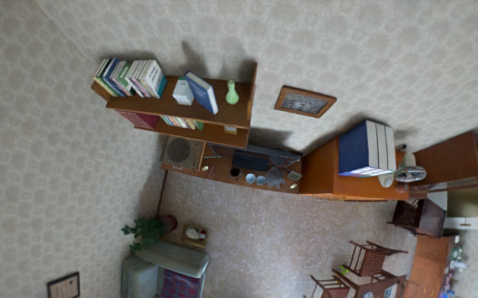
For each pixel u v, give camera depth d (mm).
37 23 324
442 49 256
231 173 1716
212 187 2231
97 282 853
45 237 497
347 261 1812
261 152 1275
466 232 839
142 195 1690
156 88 755
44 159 548
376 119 820
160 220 1741
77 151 798
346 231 1962
